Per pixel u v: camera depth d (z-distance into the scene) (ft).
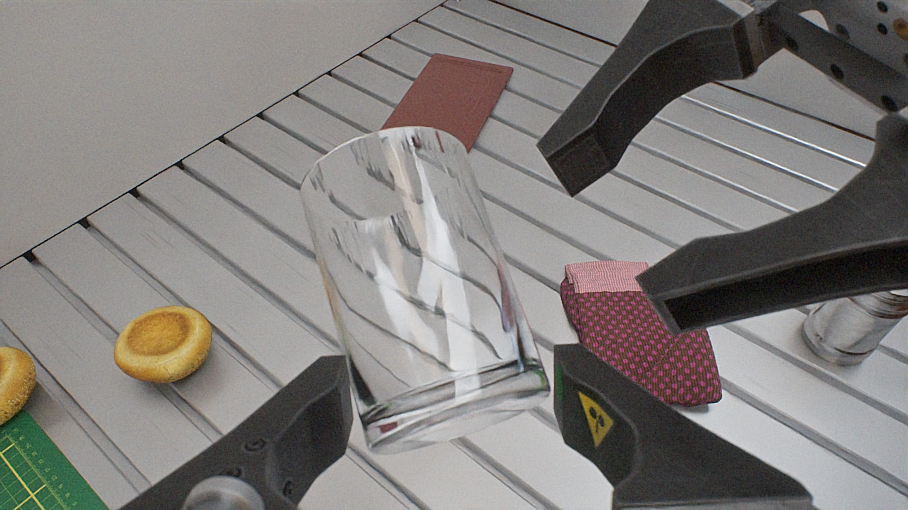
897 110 0.568
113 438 1.562
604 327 1.707
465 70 2.592
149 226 2.053
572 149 0.708
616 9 2.647
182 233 2.084
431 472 1.492
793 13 0.656
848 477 1.470
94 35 1.827
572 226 2.024
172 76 2.086
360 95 2.529
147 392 1.646
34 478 1.491
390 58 2.710
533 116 2.419
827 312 1.614
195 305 1.834
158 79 2.052
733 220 2.031
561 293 1.835
